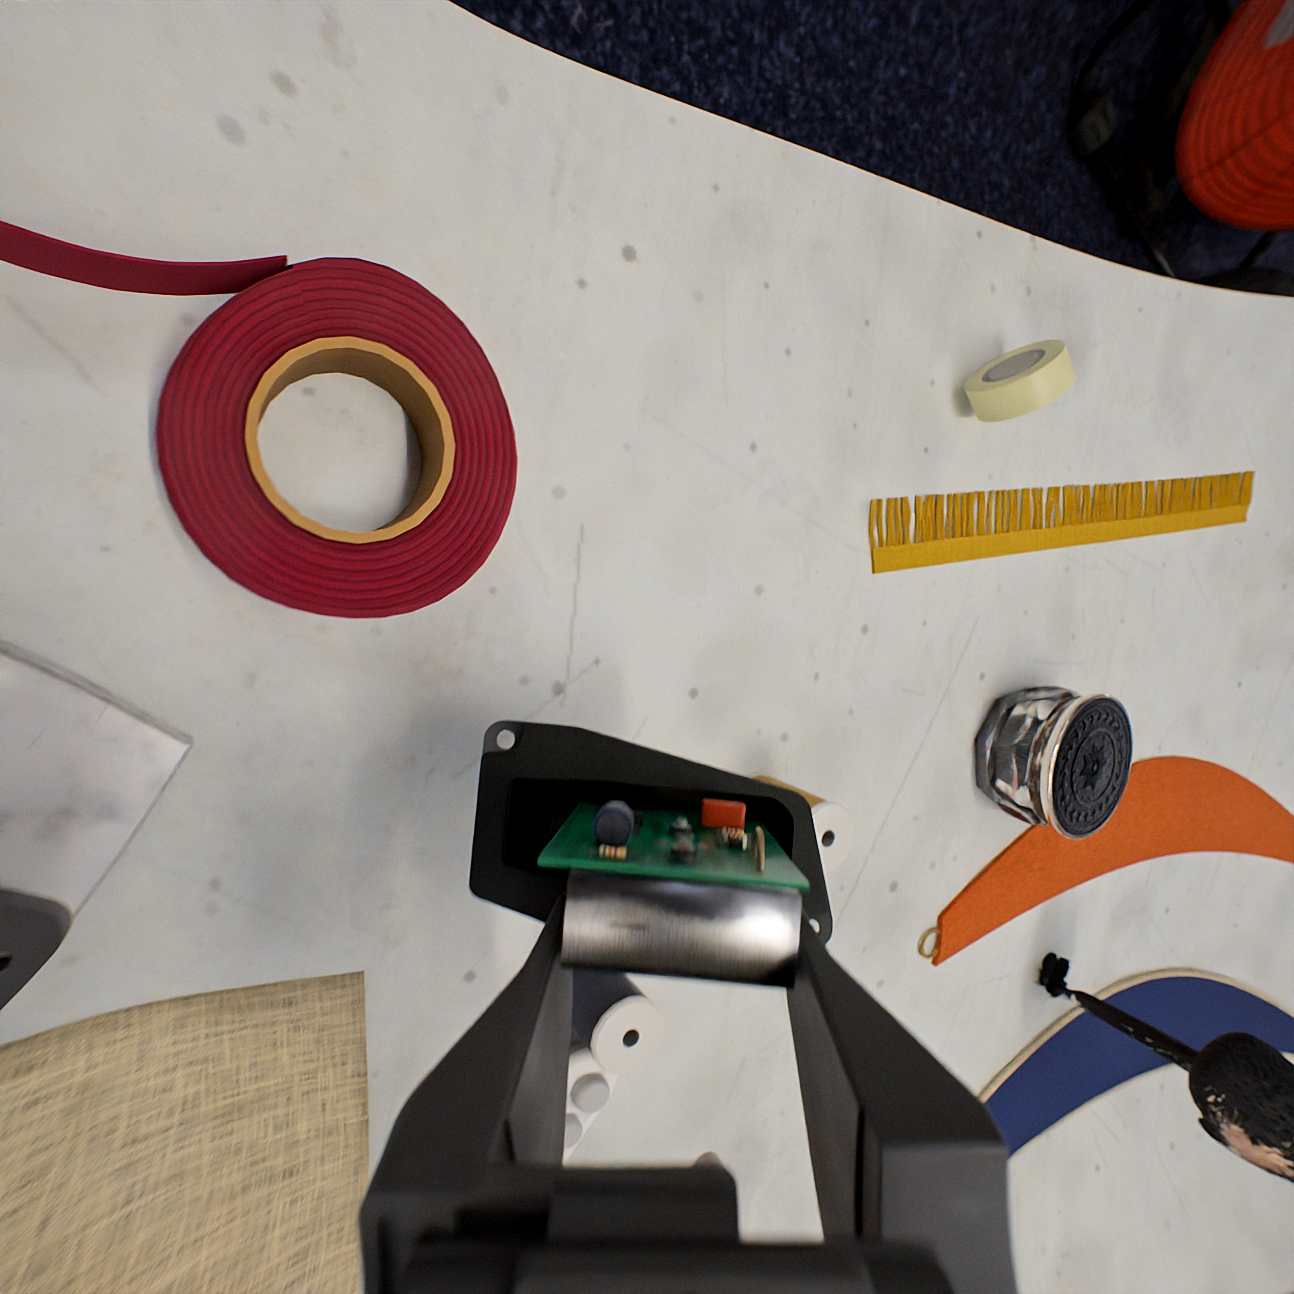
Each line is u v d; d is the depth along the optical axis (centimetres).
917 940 46.2
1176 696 58.0
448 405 25.8
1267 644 63.7
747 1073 40.9
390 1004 30.9
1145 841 57.4
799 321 36.5
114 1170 26.8
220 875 27.2
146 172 23.9
